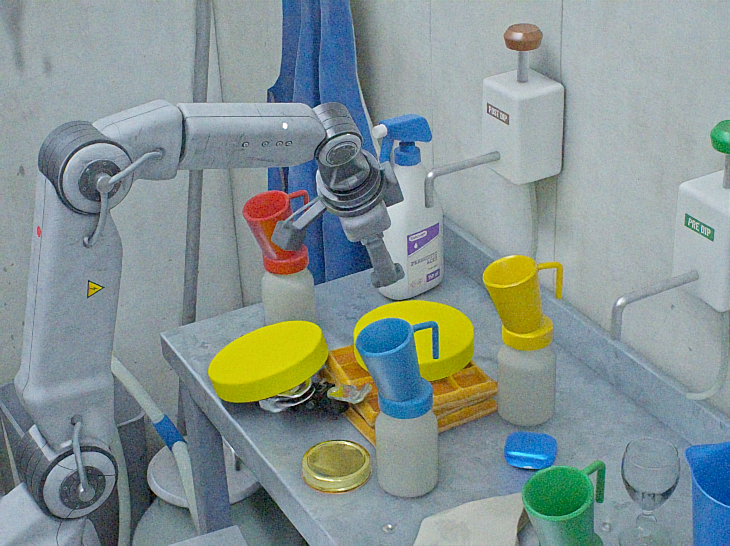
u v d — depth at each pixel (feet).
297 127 3.973
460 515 4.668
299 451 5.166
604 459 5.044
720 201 4.311
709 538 4.219
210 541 5.539
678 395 5.086
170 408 9.540
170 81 8.485
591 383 5.490
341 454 5.046
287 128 3.954
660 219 4.981
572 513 3.781
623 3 4.830
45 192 3.688
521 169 5.324
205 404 5.632
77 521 4.101
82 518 4.114
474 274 6.247
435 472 5.017
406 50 6.358
